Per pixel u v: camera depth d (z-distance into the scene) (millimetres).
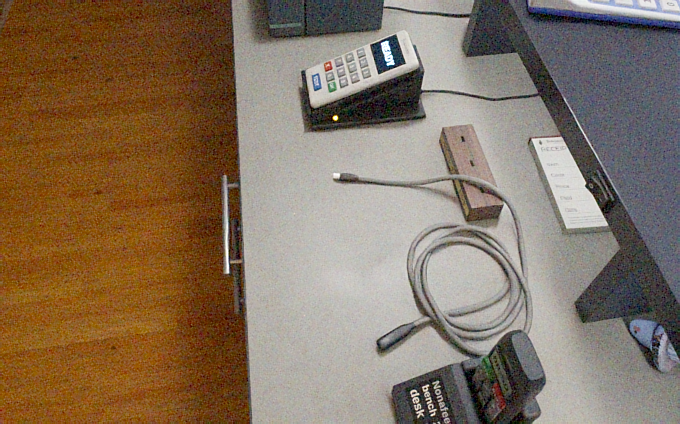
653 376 611
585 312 638
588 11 657
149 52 2153
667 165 529
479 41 915
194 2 2362
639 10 653
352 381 598
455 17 1008
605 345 632
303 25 940
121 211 1692
